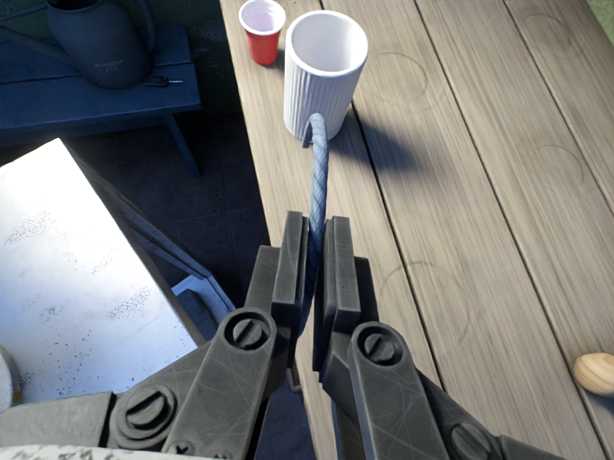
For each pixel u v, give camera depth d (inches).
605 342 12.79
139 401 2.14
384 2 17.03
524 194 14.41
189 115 51.43
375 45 16.14
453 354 12.15
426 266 13.05
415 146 14.64
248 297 3.07
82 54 28.60
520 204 14.24
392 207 13.67
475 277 13.10
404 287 12.71
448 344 12.24
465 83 15.93
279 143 14.06
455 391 11.78
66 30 26.75
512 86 16.14
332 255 3.29
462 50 16.53
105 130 41.22
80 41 27.38
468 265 13.22
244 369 2.25
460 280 13.01
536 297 13.08
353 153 14.24
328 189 13.64
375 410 2.12
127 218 17.81
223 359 2.30
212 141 51.45
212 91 47.55
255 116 14.35
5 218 11.69
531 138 15.32
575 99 16.23
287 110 13.10
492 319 12.66
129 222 18.76
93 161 48.75
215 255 46.28
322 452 10.84
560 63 16.84
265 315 2.65
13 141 39.44
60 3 27.93
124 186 48.05
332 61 12.79
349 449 2.68
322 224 3.78
